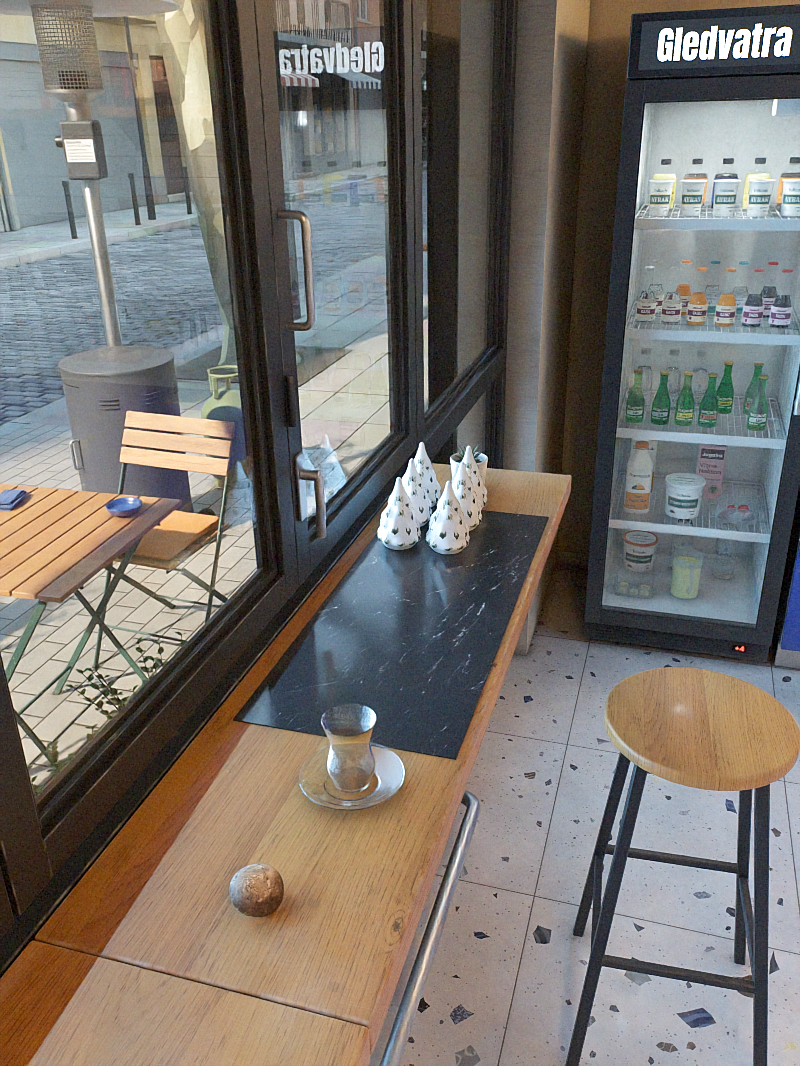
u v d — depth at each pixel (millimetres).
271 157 1123
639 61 2437
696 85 2419
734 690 1683
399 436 1812
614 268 2661
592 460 3572
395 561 1484
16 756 782
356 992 764
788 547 3068
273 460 1229
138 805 979
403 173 1645
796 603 2922
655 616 3078
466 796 2105
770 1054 1844
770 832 2394
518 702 2931
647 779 2588
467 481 1558
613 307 2706
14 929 831
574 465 3601
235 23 1015
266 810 964
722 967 2027
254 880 832
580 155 3139
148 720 992
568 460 3600
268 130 1108
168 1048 723
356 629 1291
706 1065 1824
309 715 1110
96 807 906
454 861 1921
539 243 2606
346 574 1445
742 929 1975
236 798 981
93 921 837
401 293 1725
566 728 2805
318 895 859
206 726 1097
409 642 1257
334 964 790
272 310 1170
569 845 2363
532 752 2703
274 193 1141
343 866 891
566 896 2212
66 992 771
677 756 1516
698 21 2364
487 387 2538
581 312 3355
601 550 3032
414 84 1627
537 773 2618
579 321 3370
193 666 1087
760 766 1490
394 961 795
